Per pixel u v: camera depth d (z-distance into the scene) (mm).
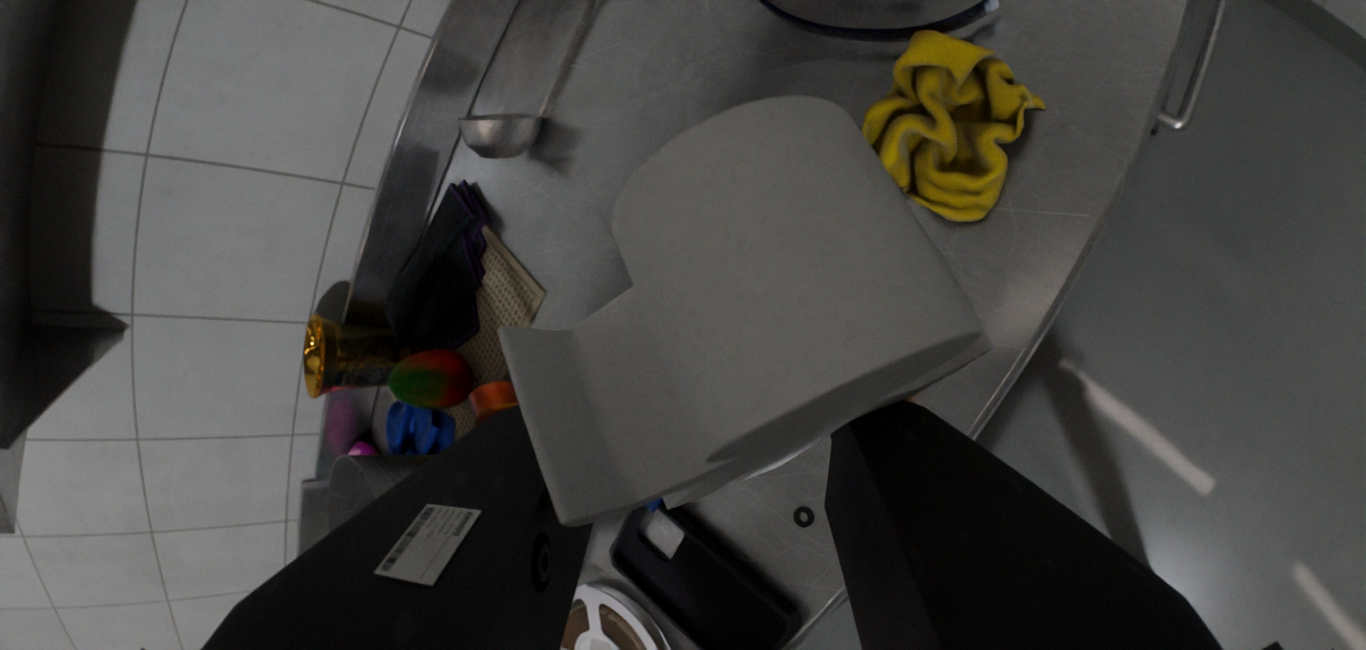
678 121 411
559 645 76
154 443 546
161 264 461
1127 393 842
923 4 287
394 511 69
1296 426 593
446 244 564
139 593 603
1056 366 938
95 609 535
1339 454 514
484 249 568
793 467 345
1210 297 730
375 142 583
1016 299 262
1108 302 870
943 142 264
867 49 314
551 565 75
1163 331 796
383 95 555
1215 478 707
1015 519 62
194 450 600
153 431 538
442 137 617
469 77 592
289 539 806
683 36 410
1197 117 718
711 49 392
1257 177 642
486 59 591
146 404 516
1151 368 811
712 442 50
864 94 316
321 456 746
